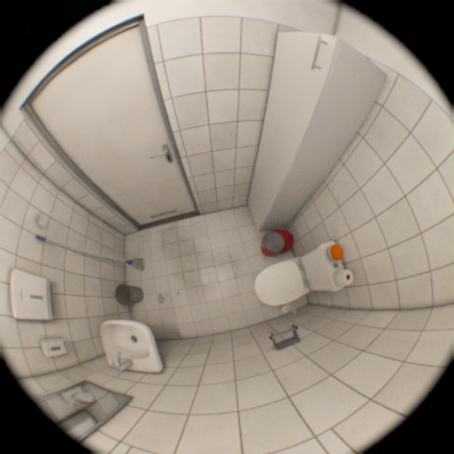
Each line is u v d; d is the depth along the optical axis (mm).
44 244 494
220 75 486
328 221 1008
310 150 635
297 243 1596
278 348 727
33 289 270
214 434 143
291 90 447
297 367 459
